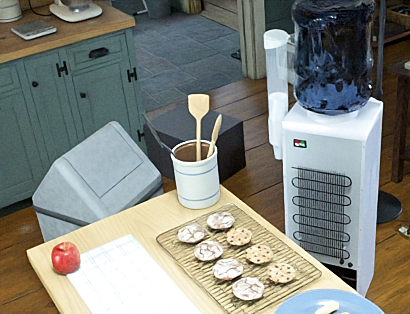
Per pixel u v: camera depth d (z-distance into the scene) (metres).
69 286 1.609
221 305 1.477
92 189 2.215
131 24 3.275
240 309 1.482
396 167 3.317
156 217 1.830
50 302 2.831
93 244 1.749
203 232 1.703
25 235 3.285
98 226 1.819
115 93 3.436
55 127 3.329
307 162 2.330
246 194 3.413
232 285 1.555
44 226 2.408
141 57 5.286
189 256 1.665
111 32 3.273
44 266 1.687
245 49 4.626
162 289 1.564
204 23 5.869
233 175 3.587
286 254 1.635
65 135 3.379
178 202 1.884
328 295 1.461
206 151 1.867
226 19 5.907
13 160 3.279
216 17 5.983
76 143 3.425
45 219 2.381
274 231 1.722
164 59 5.203
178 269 1.625
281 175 3.539
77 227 2.296
